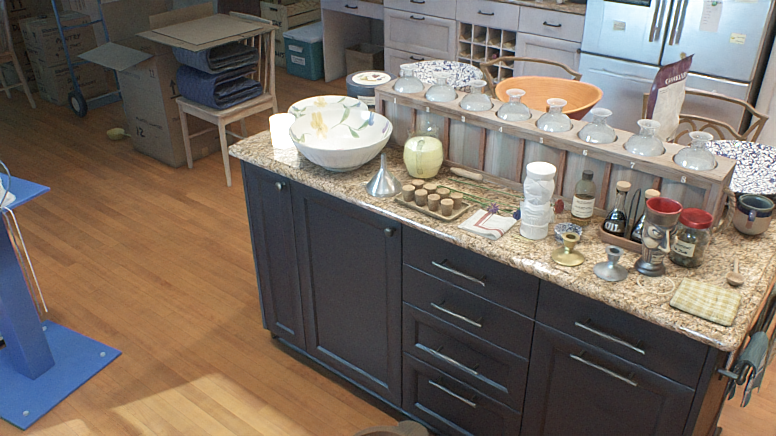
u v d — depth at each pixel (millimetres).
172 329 2817
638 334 1552
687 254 1575
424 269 1922
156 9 4217
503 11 4178
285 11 5562
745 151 2026
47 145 4456
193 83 3728
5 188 2267
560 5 3927
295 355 2673
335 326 2344
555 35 4027
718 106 3428
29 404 2439
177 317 2885
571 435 1835
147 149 4268
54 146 4441
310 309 2388
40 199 3809
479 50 4541
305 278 2326
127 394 2496
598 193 1806
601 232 1700
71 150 4384
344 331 2321
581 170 1798
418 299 1993
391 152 2176
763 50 3302
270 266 2448
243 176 2307
